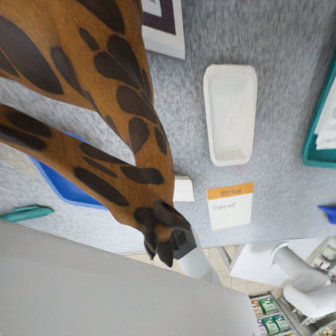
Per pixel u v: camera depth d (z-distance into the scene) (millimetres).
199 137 190
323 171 275
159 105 161
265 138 210
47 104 141
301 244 632
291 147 229
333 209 336
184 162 205
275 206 303
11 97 133
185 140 188
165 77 148
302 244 634
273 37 148
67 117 150
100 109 52
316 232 407
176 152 194
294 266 521
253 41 147
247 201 275
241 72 149
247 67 148
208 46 142
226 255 723
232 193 256
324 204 337
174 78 150
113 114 50
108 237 254
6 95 132
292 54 160
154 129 50
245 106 176
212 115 175
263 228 340
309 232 398
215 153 200
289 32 149
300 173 265
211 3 127
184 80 153
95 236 247
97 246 261
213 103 168
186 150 196
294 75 172
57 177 175
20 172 169
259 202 286
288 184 274
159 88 152
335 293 366
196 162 209
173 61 143
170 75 148
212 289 55
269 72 165
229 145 203
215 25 135
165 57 135
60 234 229
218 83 154
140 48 55
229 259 708
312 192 303
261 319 1879
